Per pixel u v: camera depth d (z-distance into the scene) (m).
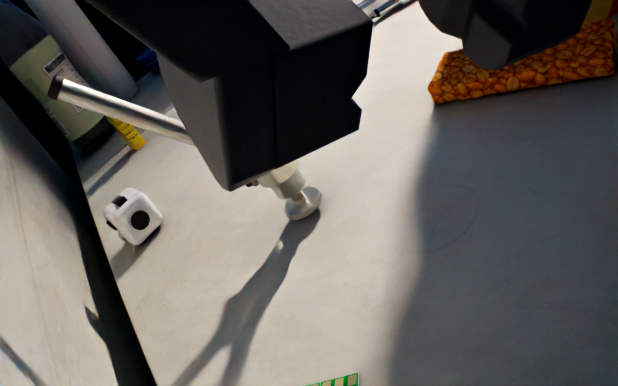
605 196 0.224
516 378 0.188
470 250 0.249
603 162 0.239
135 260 0.424
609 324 0.180
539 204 0.245
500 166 0.280
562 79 0.296
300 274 0.305
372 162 0.349
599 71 0.279
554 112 0.286
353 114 0.056
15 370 0.241
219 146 0.051
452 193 0.286
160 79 0.818
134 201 0.424
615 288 0.189
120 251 0.450
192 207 0.438
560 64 0.291
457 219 0.269
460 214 0.271
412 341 0.229
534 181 0.257
